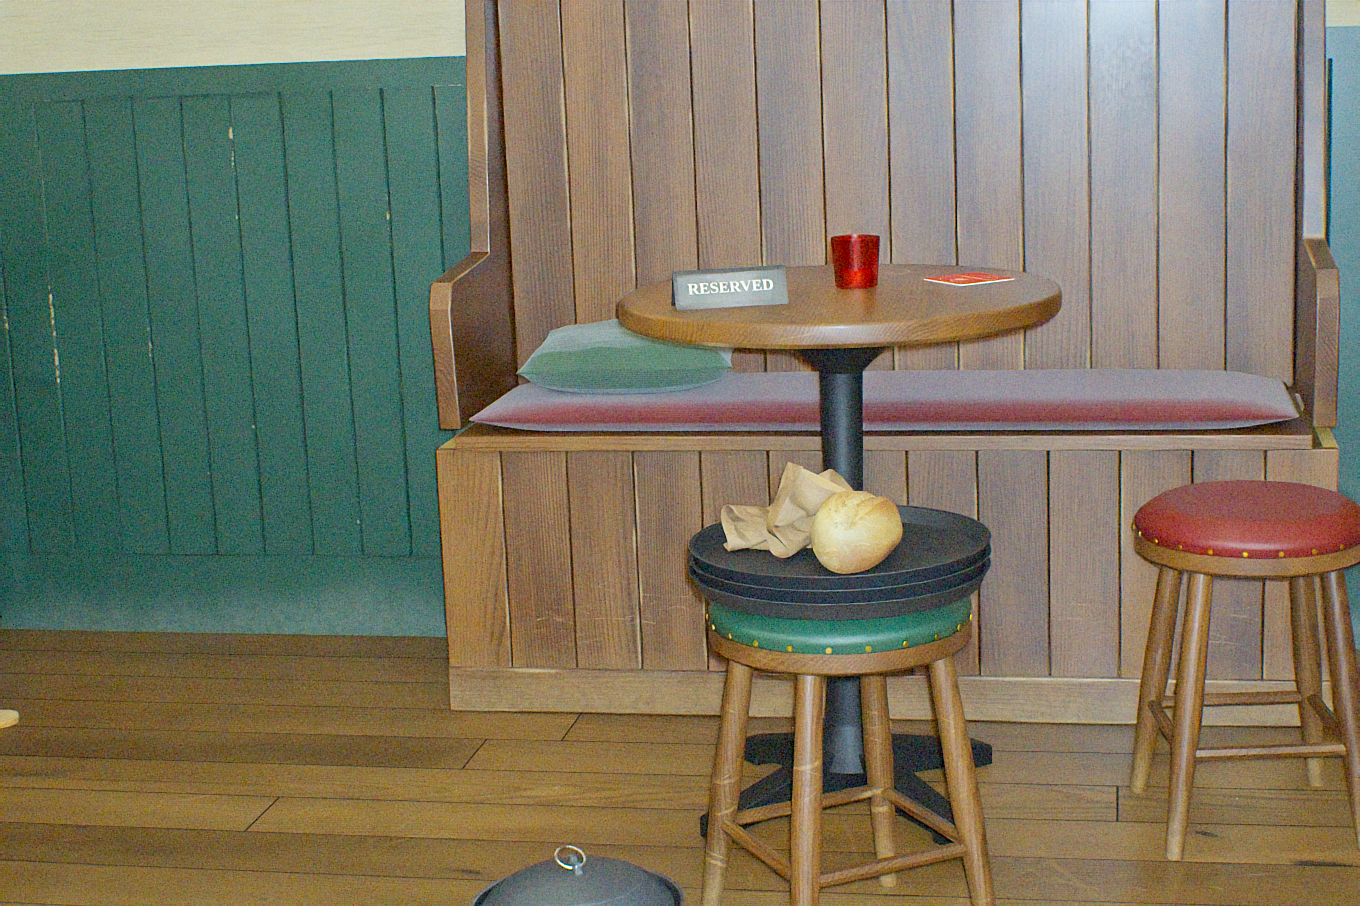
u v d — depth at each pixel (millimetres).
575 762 3401
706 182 3802
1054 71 3658
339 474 4083
